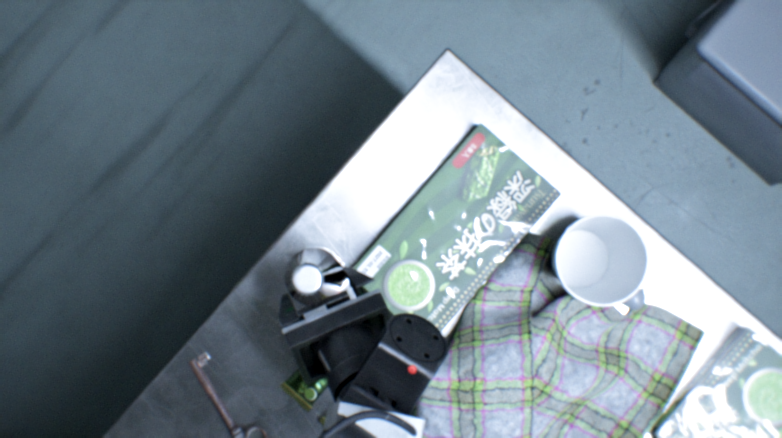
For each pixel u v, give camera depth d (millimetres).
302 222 1524
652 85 2379
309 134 2378
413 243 1487
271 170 2377
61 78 2382
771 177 2288
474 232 1488
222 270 2372
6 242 2374
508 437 1452
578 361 1469
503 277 1491
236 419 1518
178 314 2370
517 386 1422
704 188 2374
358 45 2382
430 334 1247
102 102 2380
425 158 1525
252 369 1519
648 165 2375
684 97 2260
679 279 1521
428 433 1467
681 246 2371
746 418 1472
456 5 2384
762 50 1929
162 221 2374
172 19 2384
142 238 2374
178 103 2380
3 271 2372
